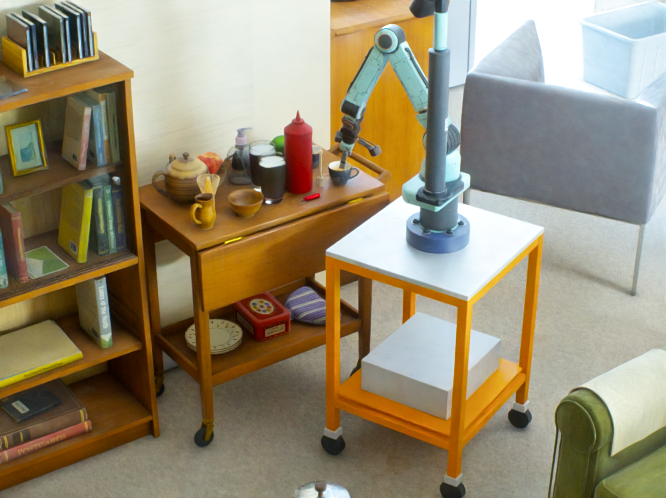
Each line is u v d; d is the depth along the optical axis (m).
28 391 3.675
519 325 4.317
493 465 3.656
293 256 3.550
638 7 6.403
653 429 2.986
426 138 3.177
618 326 4.306
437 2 3.003
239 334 3.818
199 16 3.635
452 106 5.988
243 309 3.869
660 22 6.464
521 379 3.685
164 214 3.514
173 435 3.783
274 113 3.939
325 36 3.933
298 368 4.097
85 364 3.534
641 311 4.390
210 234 3.412
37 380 3.457
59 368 3.506
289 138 3.542
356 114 3.345
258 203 3.462
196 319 3.529
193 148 3.813
